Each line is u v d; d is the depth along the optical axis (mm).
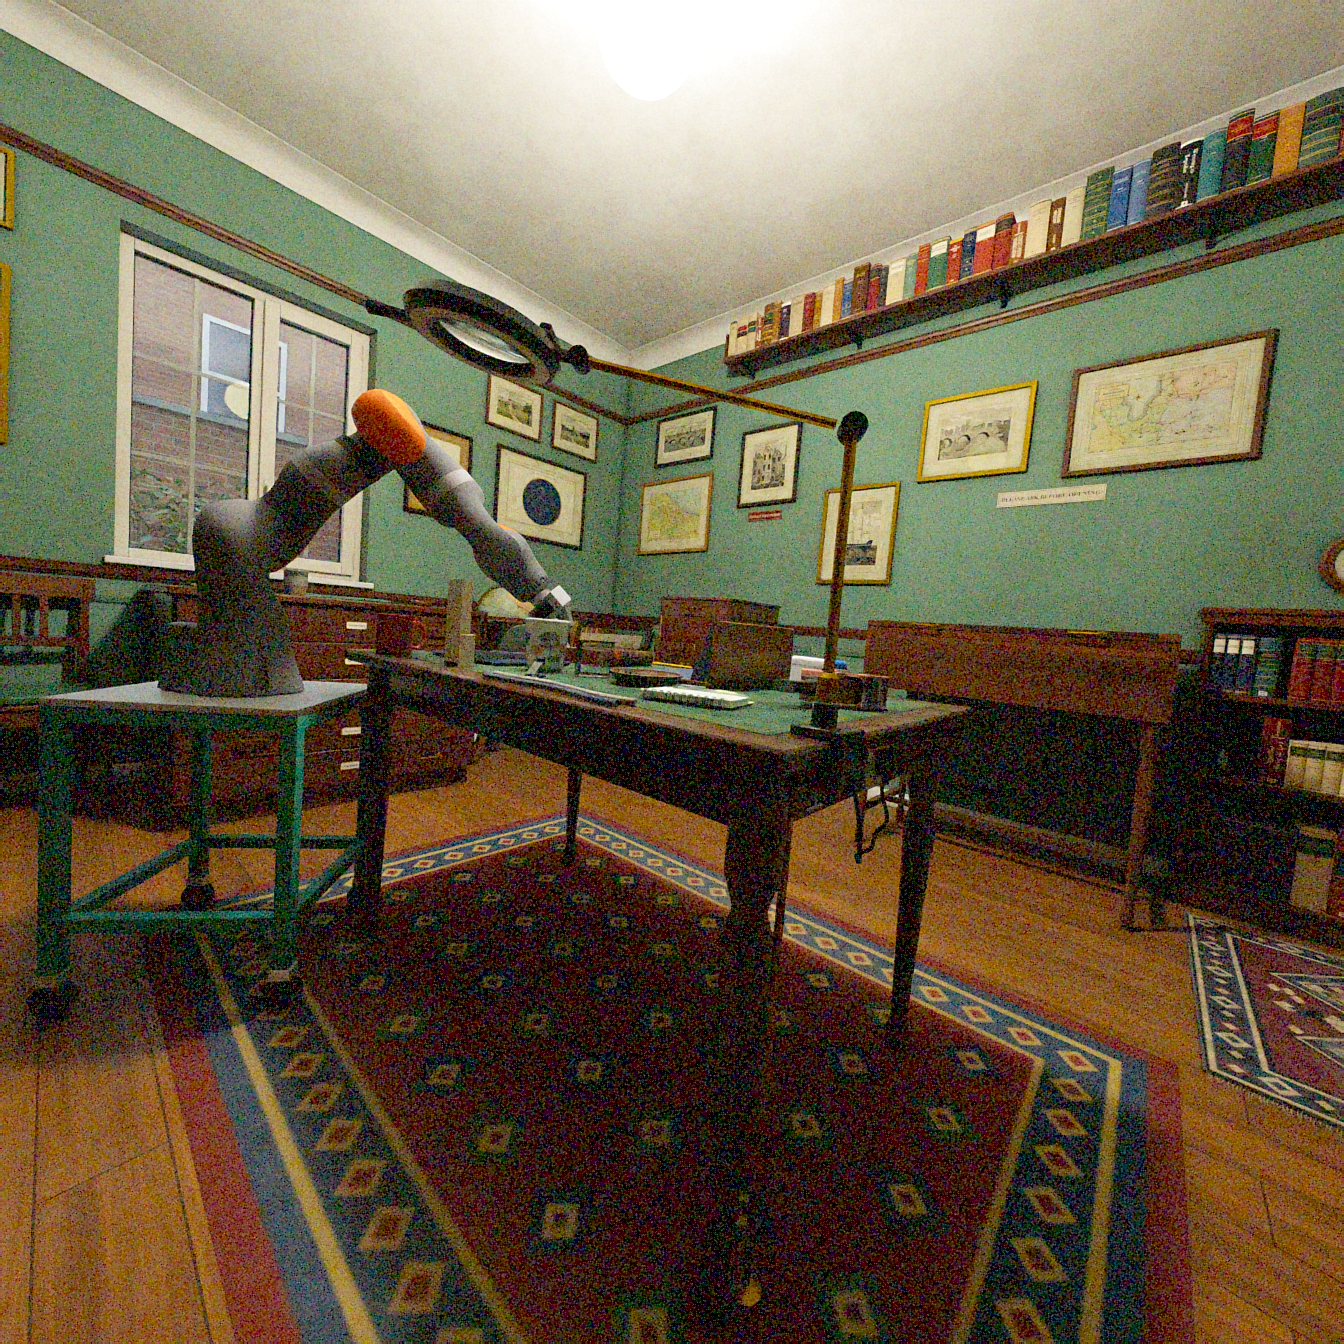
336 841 1539
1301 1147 1020
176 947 1331
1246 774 2051
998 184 2465
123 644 2395
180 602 1894
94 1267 699
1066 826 2483
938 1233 816
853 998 1340
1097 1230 838
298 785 1138
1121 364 2352
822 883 1971
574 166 2549
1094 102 2071
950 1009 1328
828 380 3266
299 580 2265
